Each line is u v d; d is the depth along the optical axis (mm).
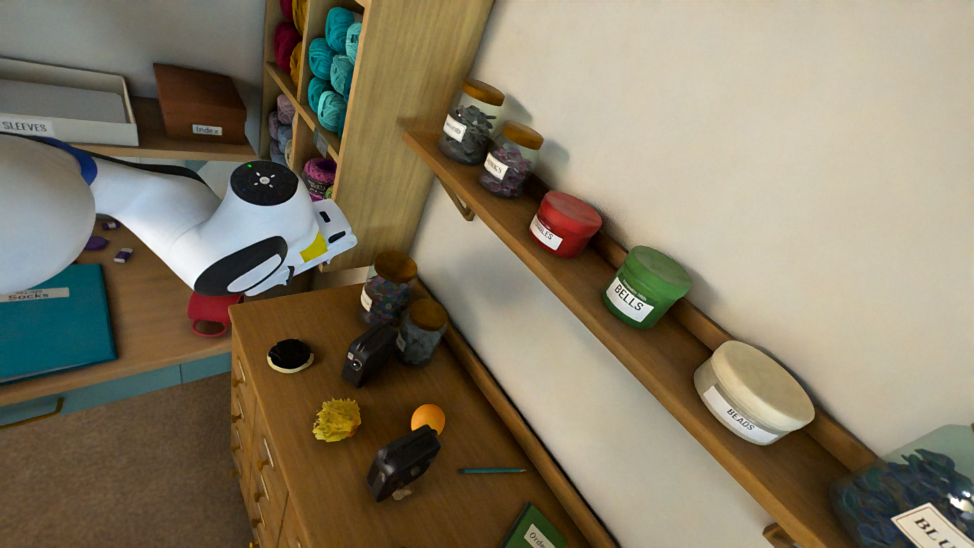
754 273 481
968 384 366
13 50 799
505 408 824
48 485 1173
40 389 733
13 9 765
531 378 789
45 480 1179
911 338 389
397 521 618
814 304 442
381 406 760
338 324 873
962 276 360
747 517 524
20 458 1196
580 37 611
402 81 729
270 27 995
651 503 627
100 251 1002
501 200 638
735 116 474
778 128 445
